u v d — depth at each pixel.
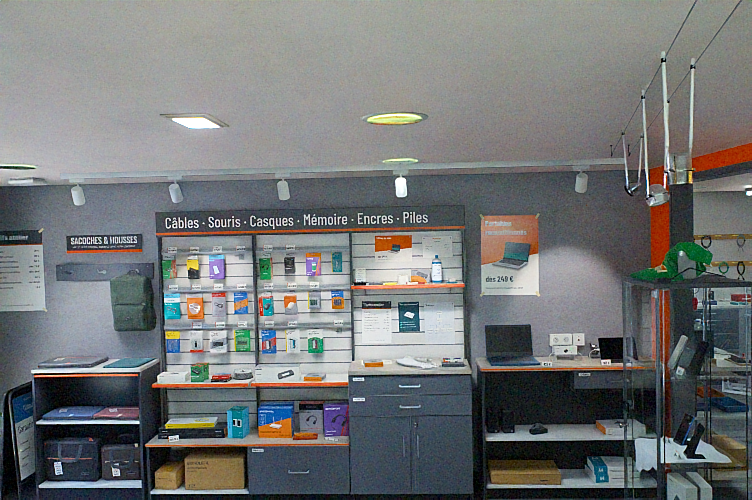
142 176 3.926
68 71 1.565
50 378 4.676
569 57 1.540
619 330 4.620
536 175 4.613
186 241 4.715
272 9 1.167
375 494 4.388
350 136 2.719
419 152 3.320
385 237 4.645
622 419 4.551
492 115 2.297
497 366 4.333
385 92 1.881
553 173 4.607
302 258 4.679
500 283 4.646
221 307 4.668
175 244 4.719
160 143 2.797
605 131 2.738
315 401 4.593
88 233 4.777
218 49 1.410
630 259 4.601
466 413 4.282
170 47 1.387
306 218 4.601
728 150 3.456
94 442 4.533
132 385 4.788
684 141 3.118
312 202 4.693
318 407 4.527
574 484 4.359
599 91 1.932
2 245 4.808
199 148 2.983
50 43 1.339
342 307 4.608
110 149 2.949
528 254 4.629
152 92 1.812
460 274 4.630
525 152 3.422
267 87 1.783
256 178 4.620
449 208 4.552
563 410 4.633
